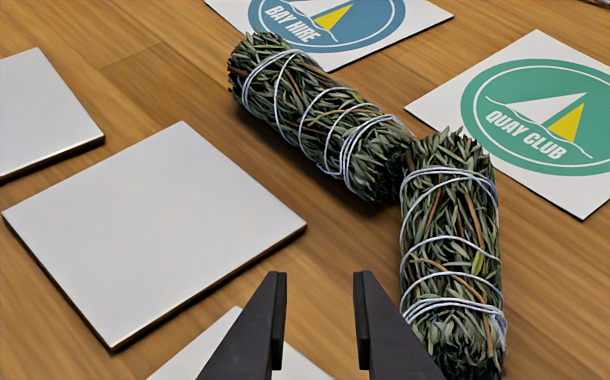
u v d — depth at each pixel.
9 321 0.302
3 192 0.356
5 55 0.438
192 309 0.304
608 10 0.452
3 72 0.415
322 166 0.362
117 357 0.289
